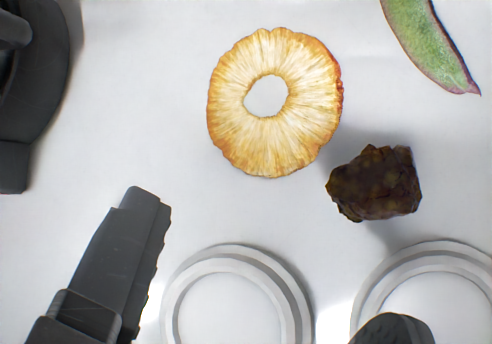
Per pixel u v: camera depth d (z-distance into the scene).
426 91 0.254
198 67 0.299
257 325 0.263
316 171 0.271
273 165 0.276
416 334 0.124
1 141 0.302
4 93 0.287
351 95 0.268
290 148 0.273
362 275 0.258
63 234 0.324
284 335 0.251
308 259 0.269
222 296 0.271
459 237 0.243
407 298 0.238
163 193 0.301
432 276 0.235
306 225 0.271
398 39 0.257
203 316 0.273
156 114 0.306
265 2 0.288
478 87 0.233
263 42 0.282
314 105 0.271
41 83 0.303
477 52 0.246
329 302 0.263
